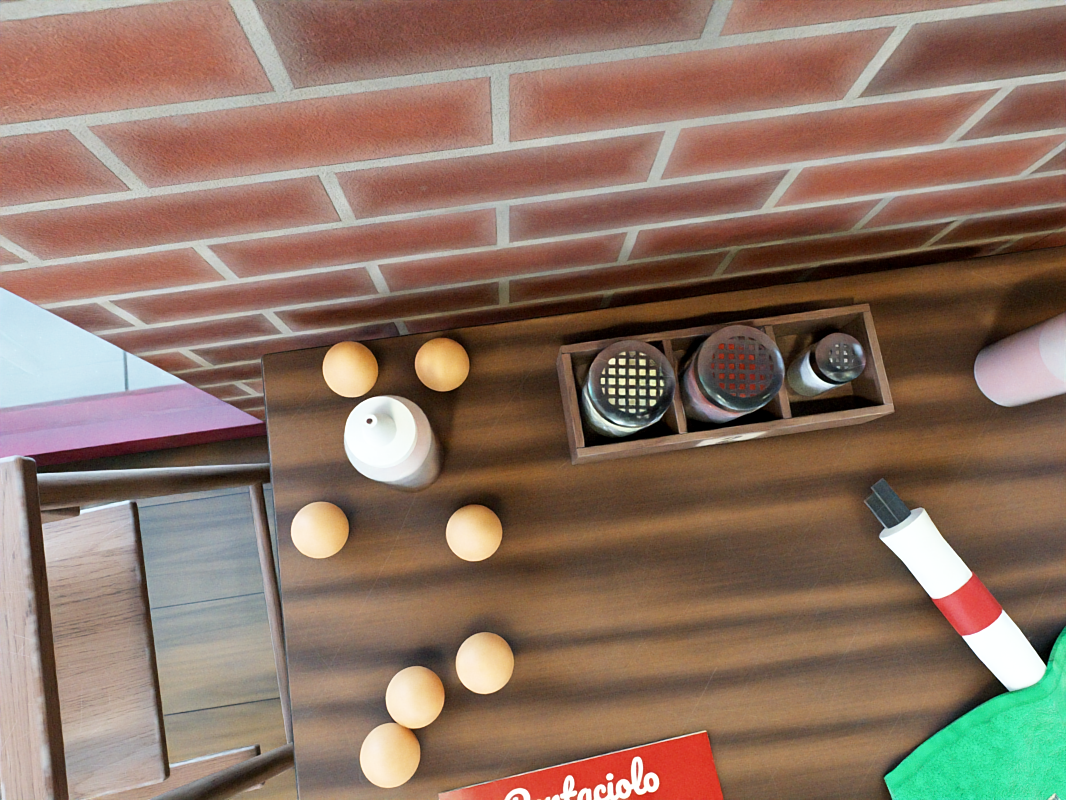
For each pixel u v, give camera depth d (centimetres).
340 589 62.1
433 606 61.9
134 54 33.1
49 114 36.2
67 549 86.6
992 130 52.3
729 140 48.3
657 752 59.7
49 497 68.8
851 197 60.4
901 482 64.2
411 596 62.0
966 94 46.9
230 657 132.5
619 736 60.2
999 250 80.4
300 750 59.7
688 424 64.1
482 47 36.0
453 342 61.9
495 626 61.7
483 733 60.1
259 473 119.3
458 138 43.5
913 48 41.2
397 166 45.6
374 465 49.0
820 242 69.8
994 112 49.8
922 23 39.1
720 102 43.8
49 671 63.0
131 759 82.5
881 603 62.3
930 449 64.7
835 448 64.7
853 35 39.3
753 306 67.0
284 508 63.3
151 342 70.3
